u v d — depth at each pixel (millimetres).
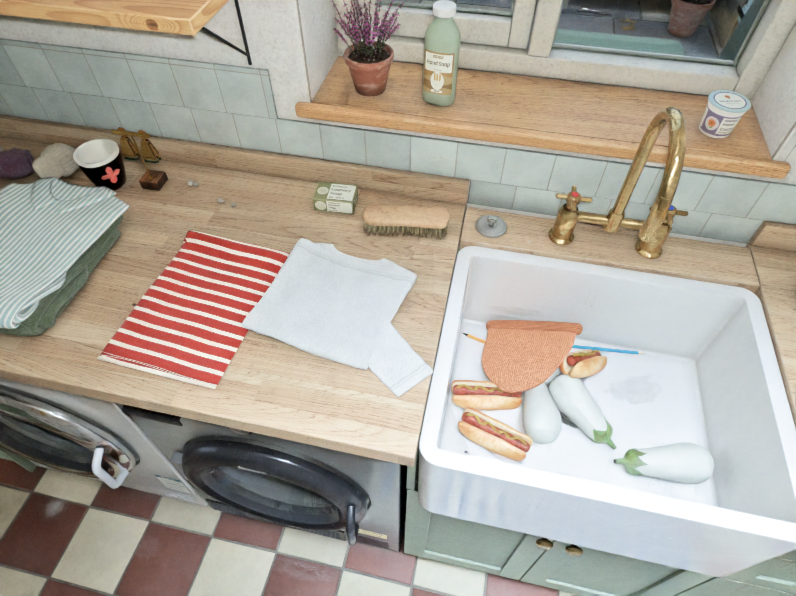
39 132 1317
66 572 1537
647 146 920
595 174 1078
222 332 970
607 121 1055
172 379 915
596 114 1071
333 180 1228
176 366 922
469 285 1188
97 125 1273
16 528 1613
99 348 955
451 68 1022
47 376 918
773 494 851
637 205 1114
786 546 778
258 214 1177
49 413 1168
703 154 988
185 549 1575
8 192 1130
